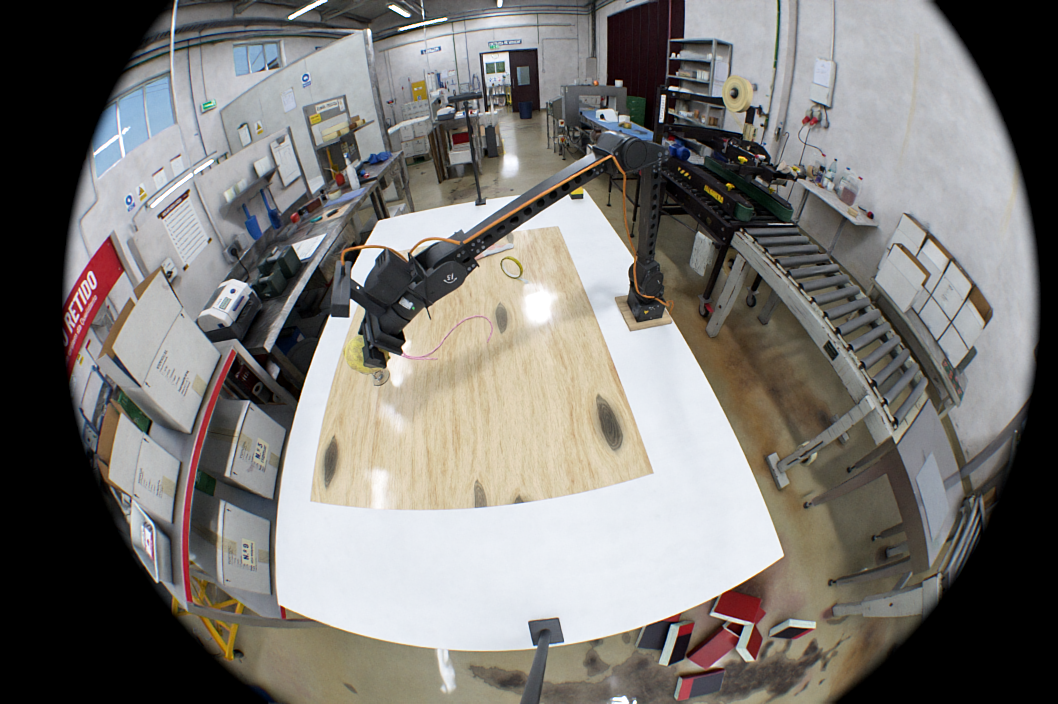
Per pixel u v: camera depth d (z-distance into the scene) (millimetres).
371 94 2554
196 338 425
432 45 6765
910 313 1117
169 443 269
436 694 375
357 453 606
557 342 869
